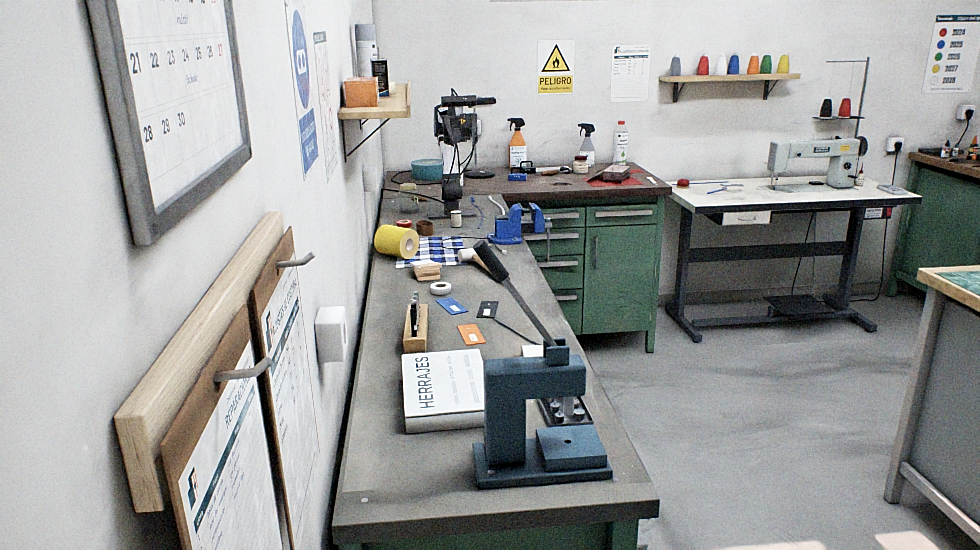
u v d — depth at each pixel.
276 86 0.974
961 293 2.118
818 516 2.482
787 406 3.181
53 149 0.367
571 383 1.203
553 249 3.426
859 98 3.985
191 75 0.579
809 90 3.940
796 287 4.350
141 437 0.421
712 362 3.596
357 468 1.284
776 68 3.878
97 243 0.412
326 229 1.415
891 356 3.627
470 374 1.527
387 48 3.633
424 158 3.847
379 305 2.019
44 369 0.348
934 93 4.021
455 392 1.454
